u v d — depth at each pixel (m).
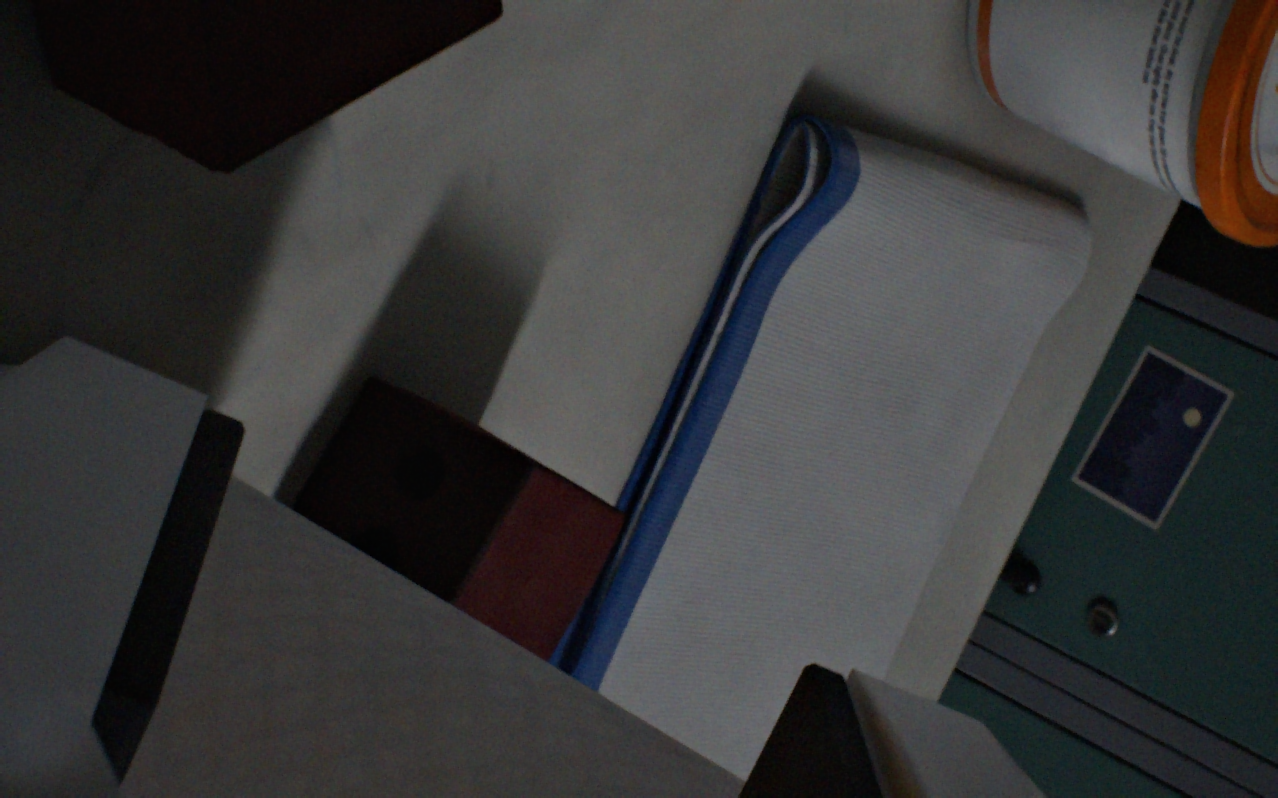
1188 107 0.766
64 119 0.559
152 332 0.603
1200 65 0.759
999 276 0.868
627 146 0.710
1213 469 1.788
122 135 0.573
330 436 0.665
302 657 0.491
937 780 0.110
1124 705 1.792
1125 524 1.811
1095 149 0.813
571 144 0.691
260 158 0.607
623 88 0.698
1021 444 0.957
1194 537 1.787
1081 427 1.837
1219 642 1.768
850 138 0.766
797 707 0.121
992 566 0.979
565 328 0.721
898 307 0.838
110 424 0.106
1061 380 0.961
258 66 0.519
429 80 0.640
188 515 0.105
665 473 0.772
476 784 0.467
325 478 0.663
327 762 0.472
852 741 0.115
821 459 0.841
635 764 0.478
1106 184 0.926
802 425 0.824
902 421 0.871
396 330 0.668
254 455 0.646
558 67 0.675
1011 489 0.965
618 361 0.746
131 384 0.114
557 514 0.657
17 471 0.094
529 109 0.673
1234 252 2.284
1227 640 1.765
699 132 0.732
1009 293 0.884
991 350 0.895
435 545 0.645
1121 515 1.813
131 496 0.097
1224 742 1.756
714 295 0.767
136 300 0.596
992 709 1.836
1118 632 1.802
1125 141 0.793
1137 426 1.817
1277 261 2.265
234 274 0.616
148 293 0.598
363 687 0.485
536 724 0.483
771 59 0.744
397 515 0.652
